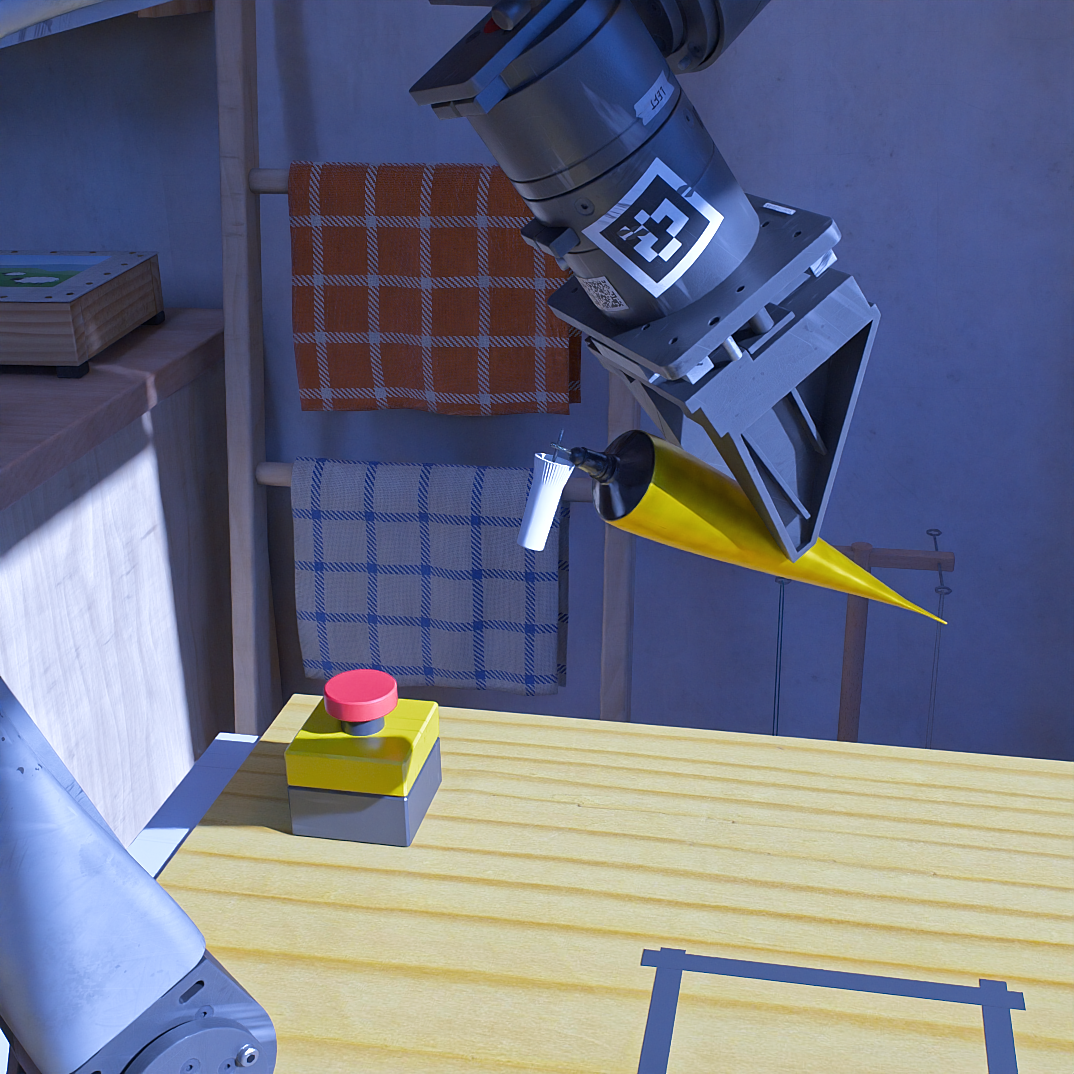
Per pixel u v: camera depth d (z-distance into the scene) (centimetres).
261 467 150.0
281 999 66.6
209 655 159.3
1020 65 140.0
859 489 159.5
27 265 150.2
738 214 46.6
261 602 153.7
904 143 144.8
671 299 46.5
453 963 68.7
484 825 79.4
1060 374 150.6
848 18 141.3
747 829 78.7
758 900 72.8
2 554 116.9
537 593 147.9
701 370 45.5
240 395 147.4
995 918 71.2
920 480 157.8
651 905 72.6
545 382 145.2
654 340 46.3
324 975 68.1
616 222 44.9
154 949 40.9
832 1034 63.9
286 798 82.3
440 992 66.9
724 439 47.8
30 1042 39.6
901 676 167.2
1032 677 164.1
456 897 73.5
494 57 41.8
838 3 141.0
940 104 142.7
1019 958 68.4
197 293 165.6
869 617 165.1
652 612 170.1
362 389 149.0
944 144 144.1
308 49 152.5
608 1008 65.7
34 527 121.5
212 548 158.4
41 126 161.5
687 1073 61.8
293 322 147.2
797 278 47.5
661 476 49.4
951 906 72.1
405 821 76.8
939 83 142.0
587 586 170.4
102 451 132.4
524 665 151.0
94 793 134.7
